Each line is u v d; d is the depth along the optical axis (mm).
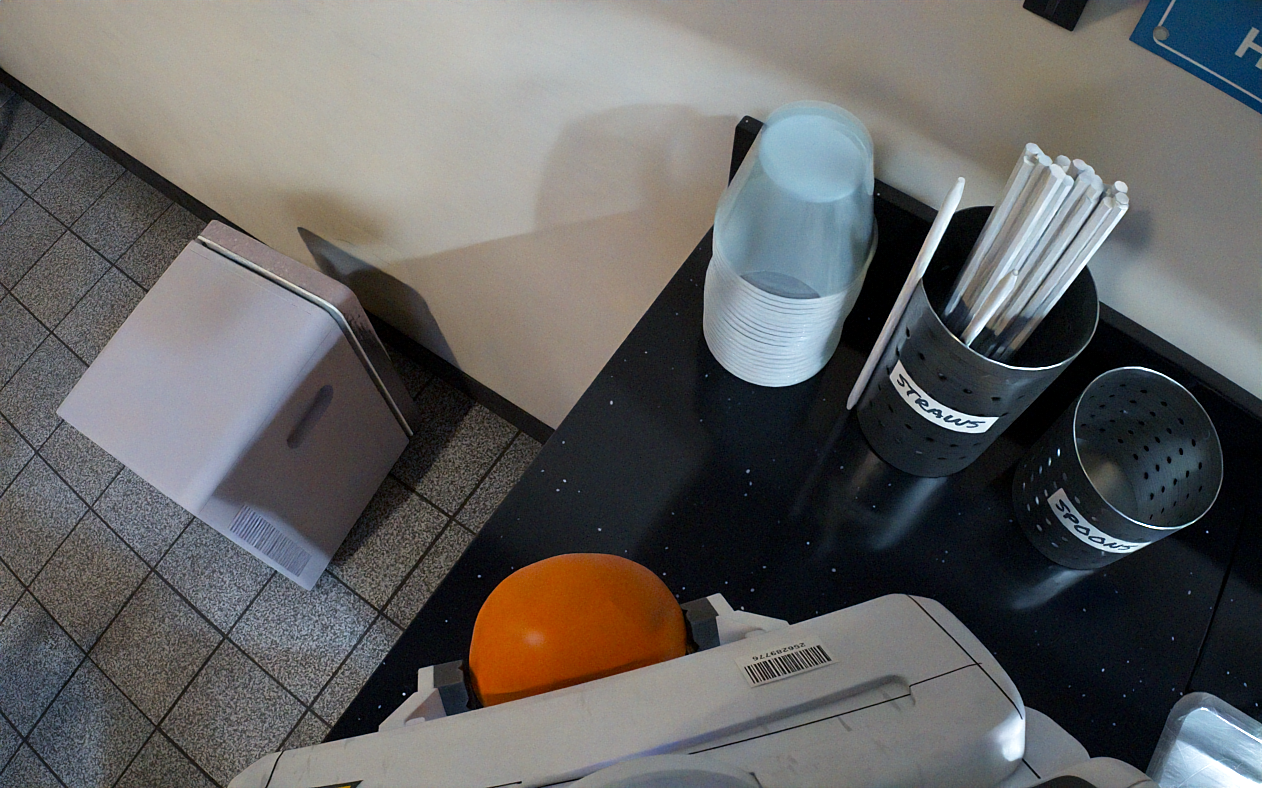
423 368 1592
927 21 423
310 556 1335
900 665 202
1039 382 408
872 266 580
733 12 500
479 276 1086
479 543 522
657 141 651
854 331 584
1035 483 491
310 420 1186
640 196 727
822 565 513
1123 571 506
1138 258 457
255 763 203
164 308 1110
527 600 244
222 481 1027
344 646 1368
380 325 1540
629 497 534
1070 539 474
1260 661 475
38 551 1434
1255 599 493
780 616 500
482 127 785
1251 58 320
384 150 949
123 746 1283
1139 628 489
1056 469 461
